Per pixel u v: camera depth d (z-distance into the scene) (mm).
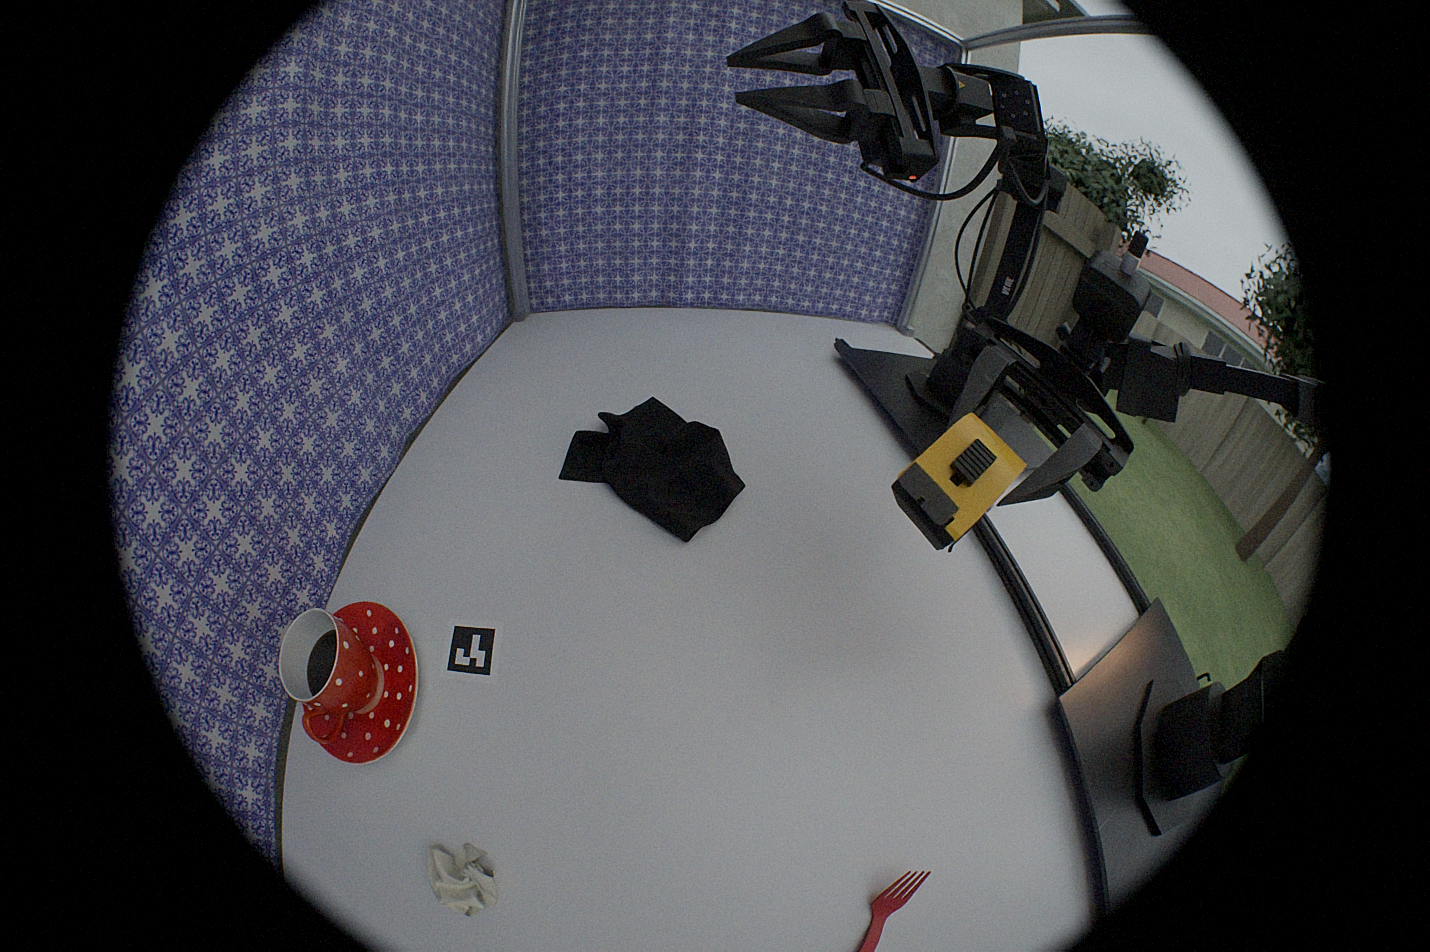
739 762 189
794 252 793
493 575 279
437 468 368
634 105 500
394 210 272
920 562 332
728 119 549
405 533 290
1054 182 218
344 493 264
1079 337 153
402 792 110
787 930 81
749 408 520
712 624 275
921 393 553
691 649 256
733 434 470
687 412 499
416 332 395
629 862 122
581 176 593
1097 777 100
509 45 302
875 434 503
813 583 311
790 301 882
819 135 161
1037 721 182
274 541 146
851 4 88
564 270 741
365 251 248
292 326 164
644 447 394
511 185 543
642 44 392
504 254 744
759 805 163
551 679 220
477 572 278
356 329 269
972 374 185
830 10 330
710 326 762
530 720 191
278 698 98
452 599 251
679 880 115
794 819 154
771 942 73
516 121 453
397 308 339
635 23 349
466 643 224
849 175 645
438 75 211
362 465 295
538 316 774
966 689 223
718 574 312
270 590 131
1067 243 950
